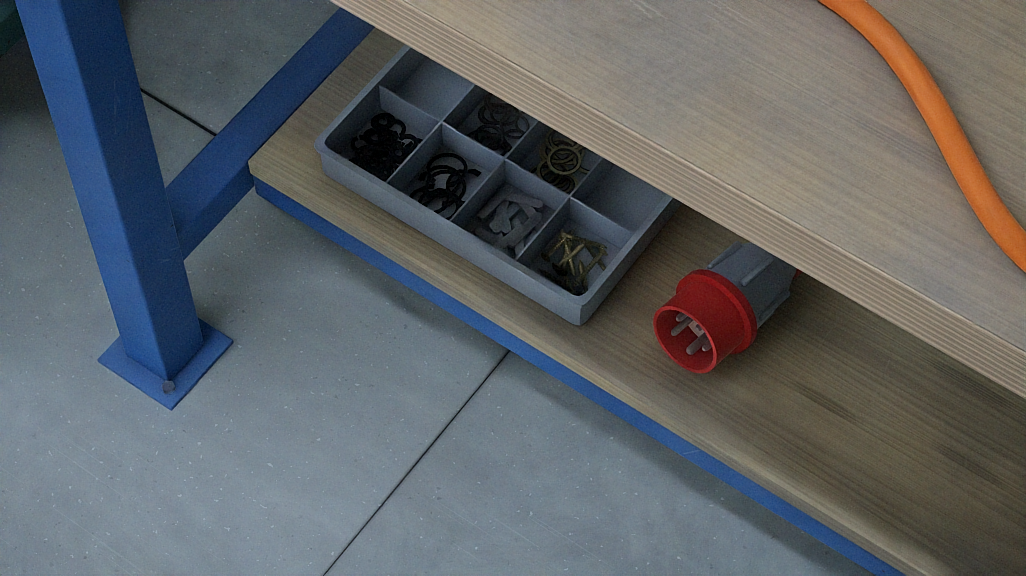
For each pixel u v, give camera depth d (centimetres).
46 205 199.0
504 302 171.1
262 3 211.5
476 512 182.3
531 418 187.0
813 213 101.8
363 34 187.7
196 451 185.5
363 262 195.5
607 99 105.4
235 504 182.8
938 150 103.7
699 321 161.8
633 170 107.1
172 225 174.1
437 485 183.6
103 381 189.2
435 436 186.2
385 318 192.4
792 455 163.8
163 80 206.6
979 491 162.1
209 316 192.6
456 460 184.9
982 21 107.9
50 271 195.2
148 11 211.0
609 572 179.3
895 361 168.1
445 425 186.7
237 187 181.5
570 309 168.1
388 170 176.6
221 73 207.0
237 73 206.9
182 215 177.9
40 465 184.9
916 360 168.1
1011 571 158.7
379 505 182.7
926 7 108.3
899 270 100.1
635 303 171.0
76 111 156.3
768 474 163.0
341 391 188.5
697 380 167.3
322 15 210.6
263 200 199.2
